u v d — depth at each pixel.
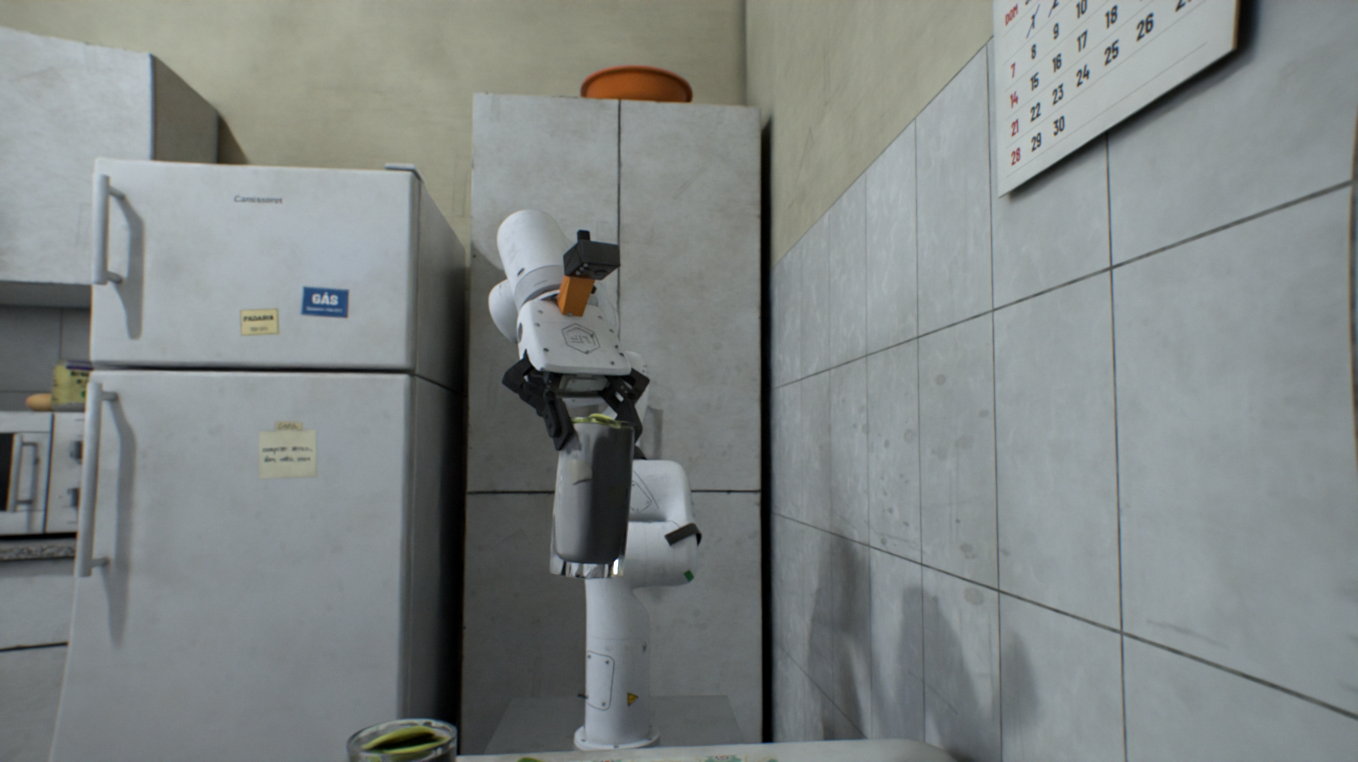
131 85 1.846
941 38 0.995
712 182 1.932
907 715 1.085
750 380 1.914
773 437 1.911
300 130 2.188
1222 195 0.545
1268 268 0.509
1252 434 0.518
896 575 1.128
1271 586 0.505
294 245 1.521
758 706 1.870
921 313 1.048
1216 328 0.548
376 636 1.496
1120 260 0.650
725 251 1.925
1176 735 0.585
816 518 1.535
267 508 1.488
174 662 1.455
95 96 1.837
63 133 1.825
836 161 1.431
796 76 1.729
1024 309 0.797
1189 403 0.573
